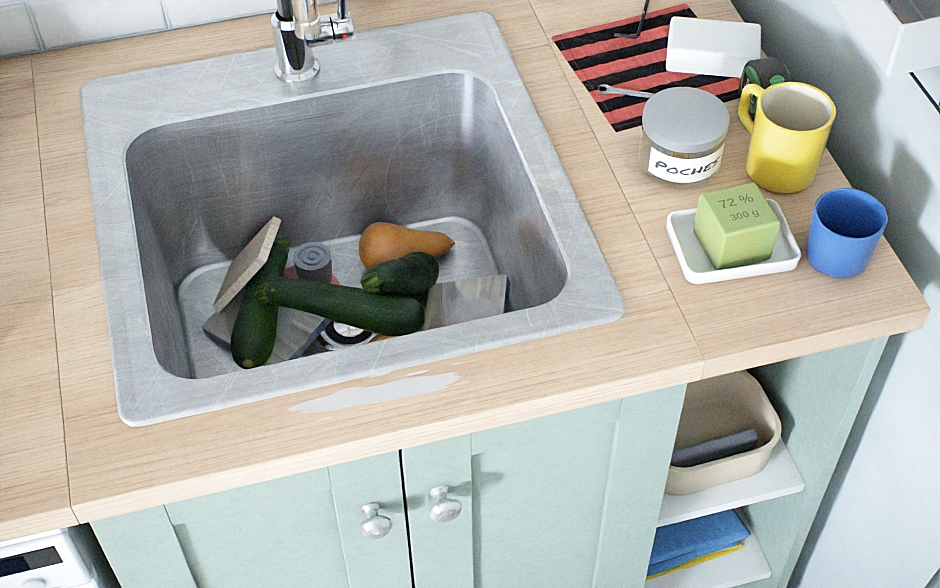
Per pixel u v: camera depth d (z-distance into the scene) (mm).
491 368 1223
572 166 1396
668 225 1319
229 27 1551
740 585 1979
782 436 1676
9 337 1250
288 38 1435
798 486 1636
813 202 1360
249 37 1539
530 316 1260
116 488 1140
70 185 1382
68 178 1388
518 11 1568
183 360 1477
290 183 1558
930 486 1453
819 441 1562
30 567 1213
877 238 1249
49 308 1273
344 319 1459
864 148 1431
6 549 1186
